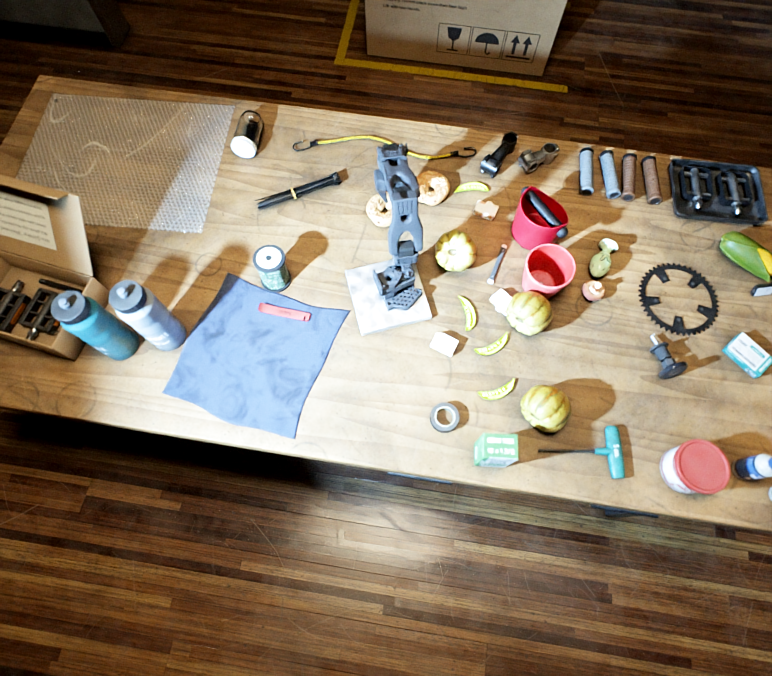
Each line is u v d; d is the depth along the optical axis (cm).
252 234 121.4
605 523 179.8
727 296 116.4
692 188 125.1
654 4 275.3
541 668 163.9
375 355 110.7
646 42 264.9
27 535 177.2
